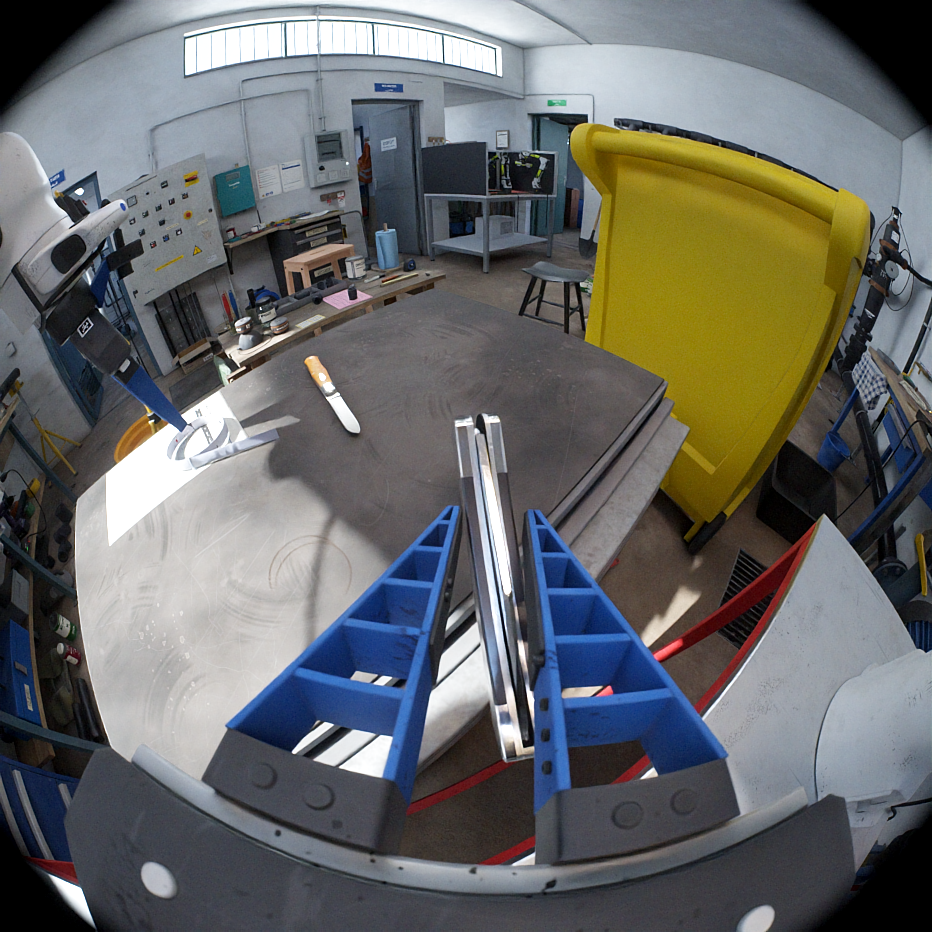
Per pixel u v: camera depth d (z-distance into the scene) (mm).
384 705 54
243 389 405
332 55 1383
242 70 1038
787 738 137
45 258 77
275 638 202
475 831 607
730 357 749
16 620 483
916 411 534
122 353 169
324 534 260
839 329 596
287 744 52
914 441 501
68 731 495
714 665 863
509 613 100
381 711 55
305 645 201
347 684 54
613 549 276
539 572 87
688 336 850
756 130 1406
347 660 71
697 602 1029
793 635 198
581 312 2223
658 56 1404
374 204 4007
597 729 53
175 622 200
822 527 267
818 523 278
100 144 655
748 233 517
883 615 168
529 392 371
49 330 120
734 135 1658
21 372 1080
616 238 895
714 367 813
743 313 651
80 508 273
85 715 562
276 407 372
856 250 236
